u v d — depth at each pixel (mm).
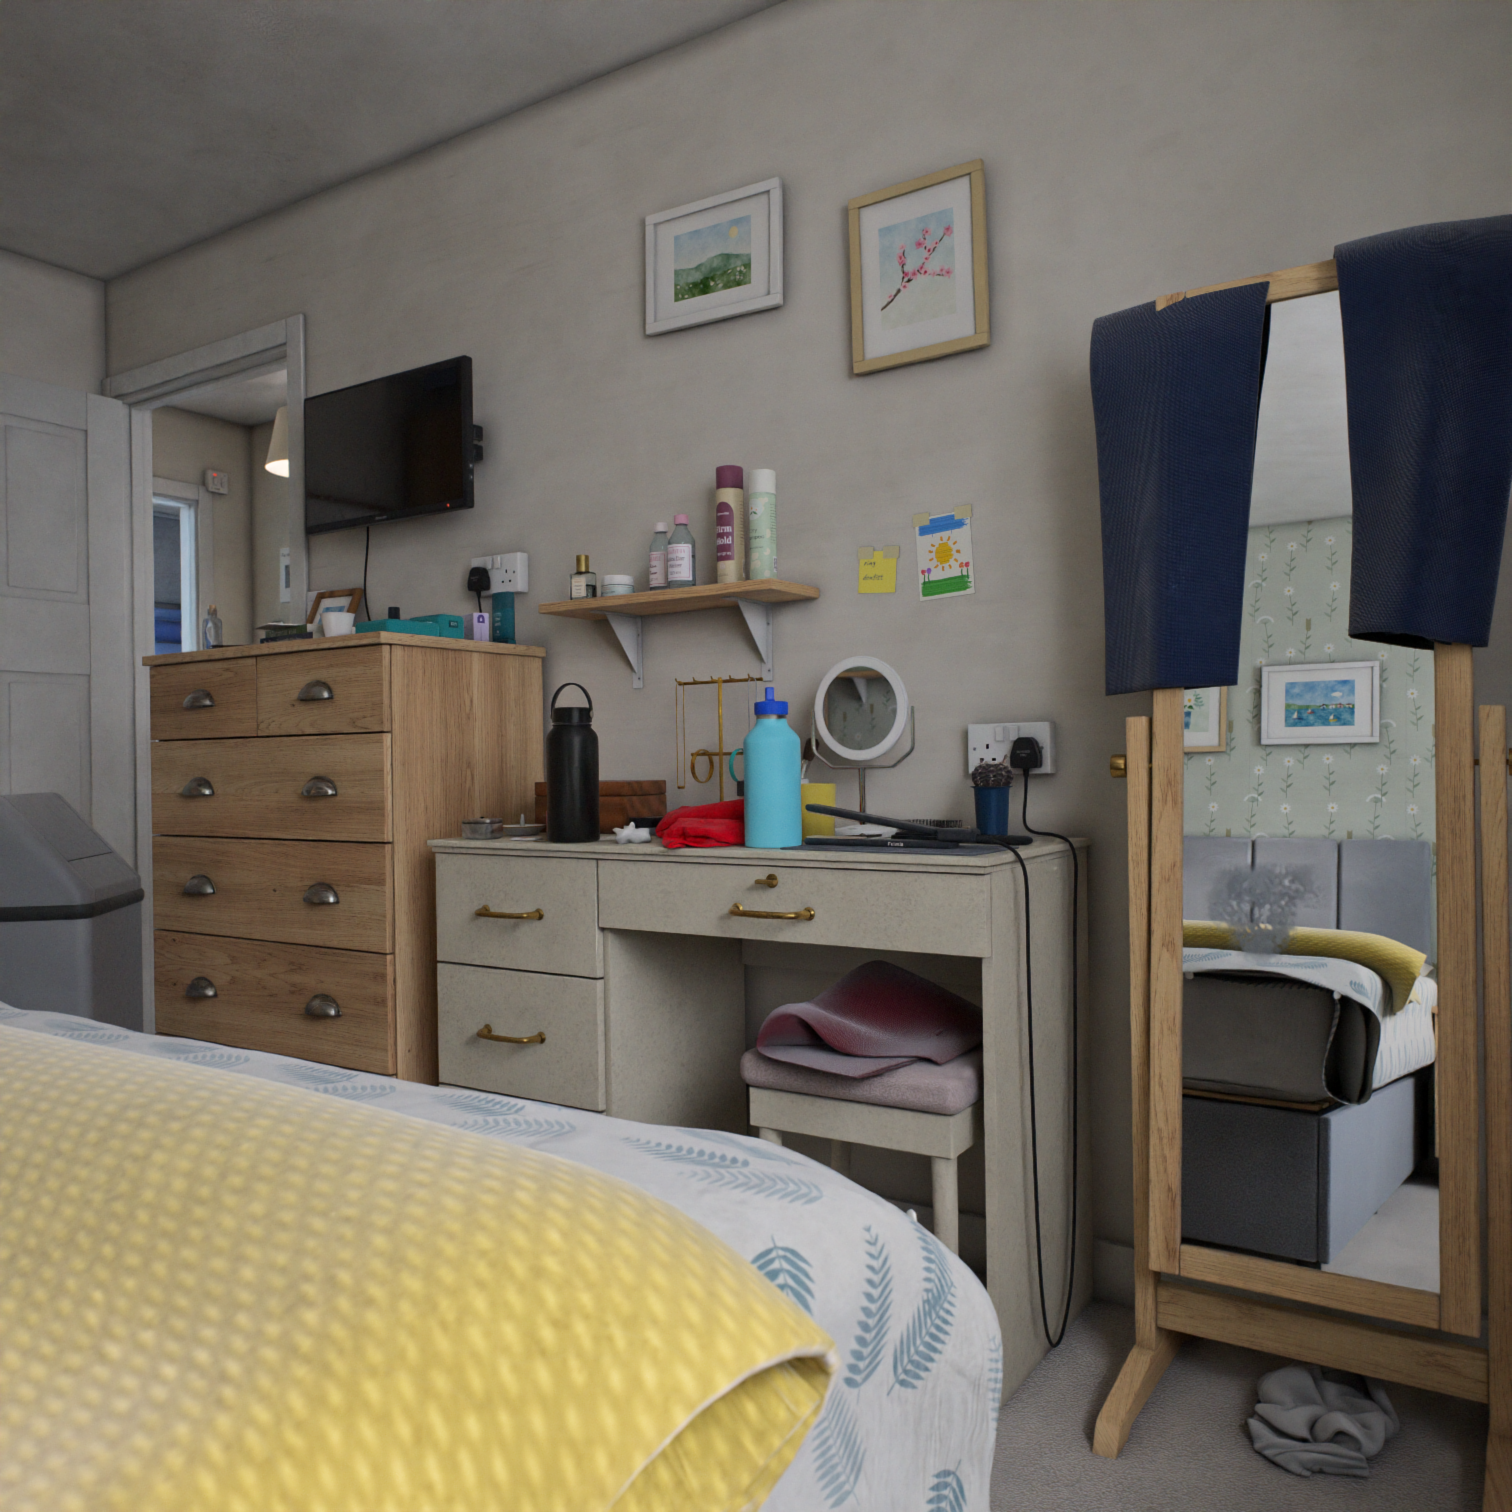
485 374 2794
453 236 2848
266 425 5163
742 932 1887
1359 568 1589
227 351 3301
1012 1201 1730
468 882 2210
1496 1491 1404
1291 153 1863
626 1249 481
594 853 2040
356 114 2736
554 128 2675
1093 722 2035
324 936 2415
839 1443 693
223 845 2594
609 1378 429
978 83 2138
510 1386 423
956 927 1693
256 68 2549
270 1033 2511
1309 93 1848
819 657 2320
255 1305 462
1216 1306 1683
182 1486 381
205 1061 1011
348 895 2375
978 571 2144
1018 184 2100
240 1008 2565
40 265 3498
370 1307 444
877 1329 706
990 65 2126
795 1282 638
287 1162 547
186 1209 530
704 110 2457
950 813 2176
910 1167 2224
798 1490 660
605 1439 416
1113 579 1799
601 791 2359
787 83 2350
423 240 2902
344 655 2376
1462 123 1740
